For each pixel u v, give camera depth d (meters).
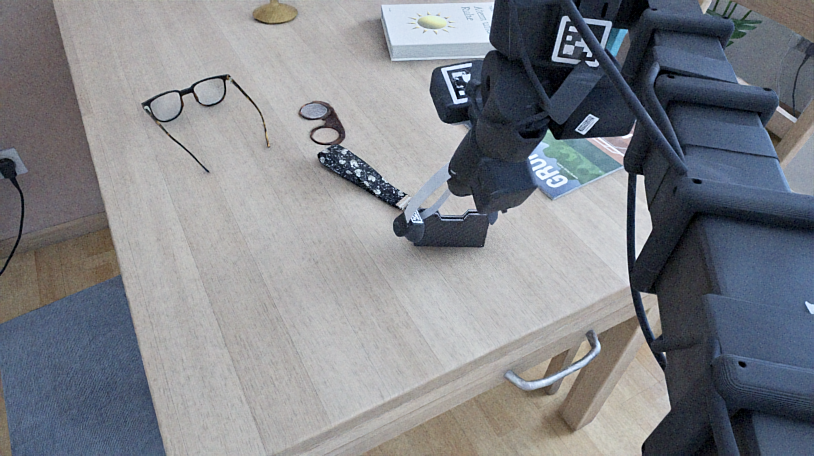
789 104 2.213
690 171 0.207
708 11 1.838
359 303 0.608
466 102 0.471
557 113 0.361
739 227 0.187
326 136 0.817
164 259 0.642
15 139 1.411
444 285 0.630
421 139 0.820
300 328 0.583
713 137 0.225
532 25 0.350
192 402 0.521
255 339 0.571
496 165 0.434
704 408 0.145
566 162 0.786
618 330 1.031
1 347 0.893
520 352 0.617
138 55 0.959
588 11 0.332
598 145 0.817
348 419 0.517
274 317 0.591
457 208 0.719
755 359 0.141
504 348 0.584
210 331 0.576
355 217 0.701
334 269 0.640
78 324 0.928
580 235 0.693
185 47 0.984
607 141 0.824
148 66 0.935
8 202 1.511
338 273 0.636
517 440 1.281
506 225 0.701
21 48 1.285
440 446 1.265
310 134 0.814
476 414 1.322
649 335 0.261
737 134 0.227
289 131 0.822
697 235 0.188
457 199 0.731
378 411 0.536
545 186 0.748
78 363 0.878
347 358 0.560
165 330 0.575
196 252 0.651
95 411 0.824
